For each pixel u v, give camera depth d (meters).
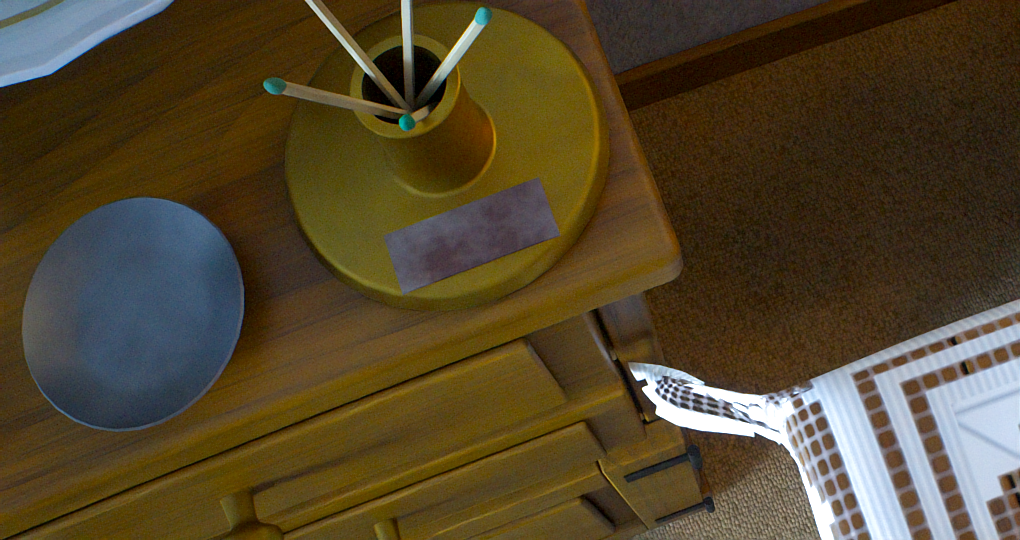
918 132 1.314
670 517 1.129
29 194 0.449
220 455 0.488
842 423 0.494
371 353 0.440
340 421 0.494
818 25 1.278
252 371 0.439
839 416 0.495
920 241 1.297
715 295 1.288
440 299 0.433
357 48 0.383
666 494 1.000
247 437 0.454
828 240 1.297
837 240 1.297
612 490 0.939
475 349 0.459
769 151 1.311
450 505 0.731
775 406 0.542
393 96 0.401
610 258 0.445
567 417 0.654
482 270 0.432
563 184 0.437
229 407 0.437
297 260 0.445
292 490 0.566
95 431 0.436
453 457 0.647
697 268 1.292
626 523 1.126
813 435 0.502
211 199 0.449
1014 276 1.292
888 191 1.305
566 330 0.510
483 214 0.434
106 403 0.429
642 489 0.933
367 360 0.440
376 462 0.575
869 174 1.307
